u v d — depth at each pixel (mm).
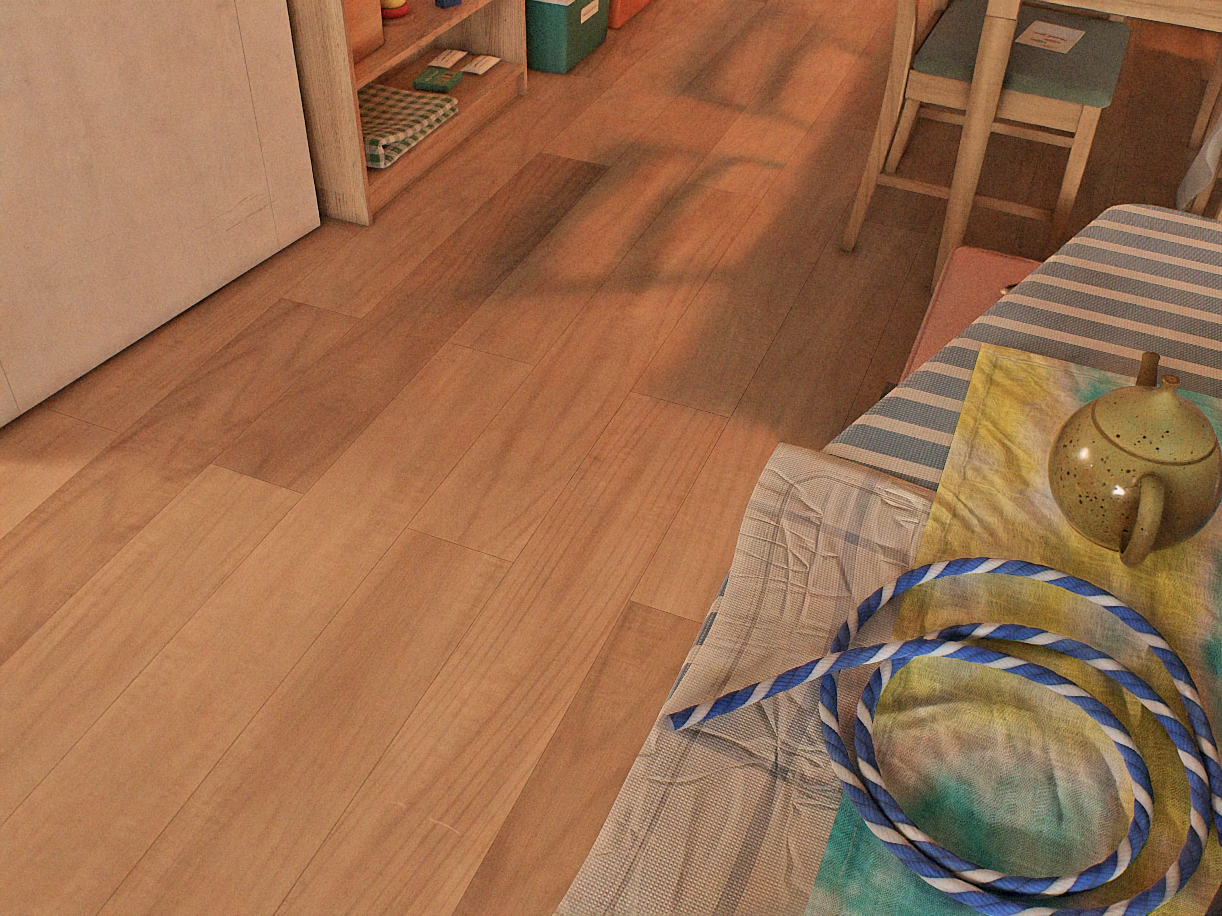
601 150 2878
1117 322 711
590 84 3190
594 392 2123
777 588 534
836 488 588
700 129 2981
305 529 1838
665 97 3132
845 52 3409
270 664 1630
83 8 1855
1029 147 2945
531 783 1490
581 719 1568
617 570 1782
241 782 1481
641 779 455
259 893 1364
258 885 1372
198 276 2291
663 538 1837
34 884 1363
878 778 447
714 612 526
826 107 3103
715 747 467
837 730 466
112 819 1434
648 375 2165
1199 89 3274
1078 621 520
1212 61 3446
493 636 1677
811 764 462
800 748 468
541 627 1692
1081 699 478
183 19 2037
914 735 472
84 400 2081
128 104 2001
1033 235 2597
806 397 2122
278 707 1573
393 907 1355
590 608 1722
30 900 1347
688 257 2492
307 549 1804
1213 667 500
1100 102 2103
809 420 2071
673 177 2774
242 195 2318
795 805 447
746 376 2168
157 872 1381
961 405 643
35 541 1806
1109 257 771
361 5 2423
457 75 2951
